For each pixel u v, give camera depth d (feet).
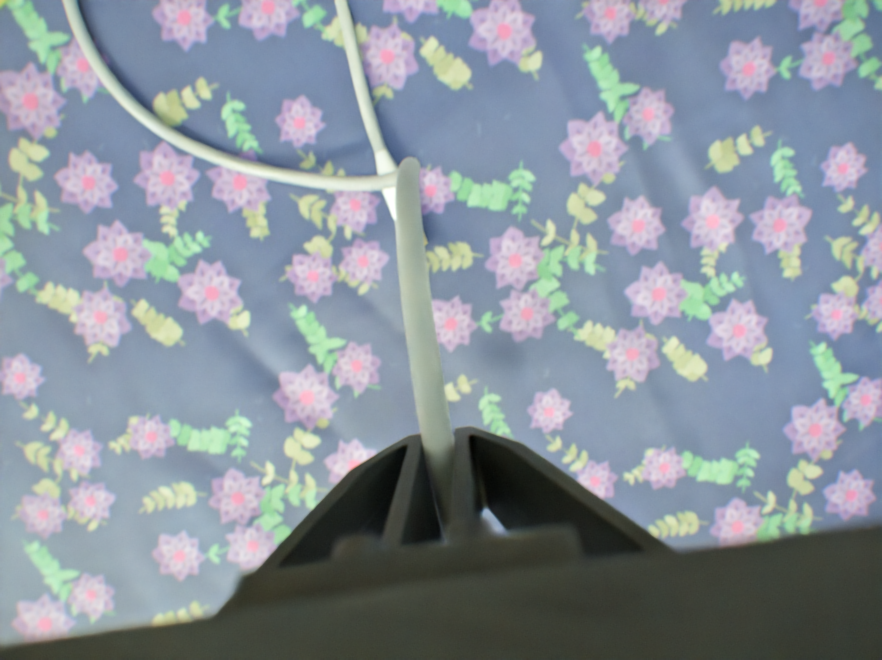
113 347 0.808
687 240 0.811
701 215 0.806
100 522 0.845
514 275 0.810
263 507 0.849
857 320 0.835
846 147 0.798
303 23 0.753
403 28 0.758
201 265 0.795
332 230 0.793
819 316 0.833
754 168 0.799
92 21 0.745
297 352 0.817
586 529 0.252
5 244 0.783
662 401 0.844
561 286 0.815
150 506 0.843
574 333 0.825
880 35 0.778
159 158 0.772
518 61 0.768
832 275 0.824
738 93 0.783
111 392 0.817
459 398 0.834
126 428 0.825
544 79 0.773
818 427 0.857
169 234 0.787
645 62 0.774
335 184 0.712
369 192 0.787
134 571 0.857
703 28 0.770
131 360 0.811
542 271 0.811
